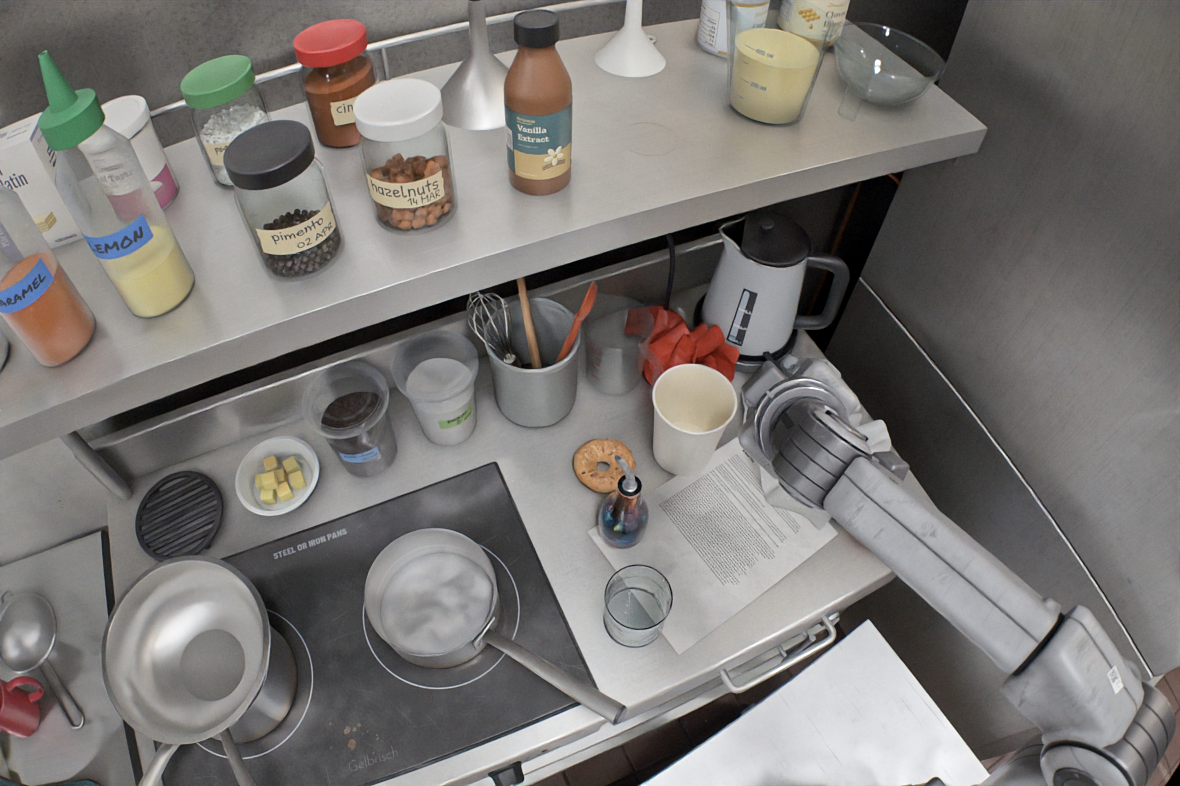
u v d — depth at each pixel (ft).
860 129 2.137
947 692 4.047
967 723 3.893
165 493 3.103
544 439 3.406
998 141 2.580
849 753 2.773
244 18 2.032
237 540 3.035
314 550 3.014
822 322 3.556
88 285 1.676
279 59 2.209
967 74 2.594
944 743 2.769
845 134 2.113
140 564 2.927
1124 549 2.491
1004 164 2.595
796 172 1.984
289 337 1.650
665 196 1.885
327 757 2.479
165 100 2.109
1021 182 2.543
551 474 3.293
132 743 2.688
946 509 3.664
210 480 3.150
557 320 3.331
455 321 3.412
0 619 2.758
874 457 1.610
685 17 2.783
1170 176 1.861
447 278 1.736
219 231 1.793
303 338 1.674
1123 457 2.414
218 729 2.031
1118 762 0.810
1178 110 1.731
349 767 2.462
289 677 2.564
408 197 1.670
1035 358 2.772
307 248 1.608
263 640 2.401
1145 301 2.133
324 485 3.225
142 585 2.342
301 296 1.648
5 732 2.440
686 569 3.016
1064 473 2.765
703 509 3.191
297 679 2.662
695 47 2.419
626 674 2.742
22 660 2.797
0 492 3.038
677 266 3.800
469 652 2.662
